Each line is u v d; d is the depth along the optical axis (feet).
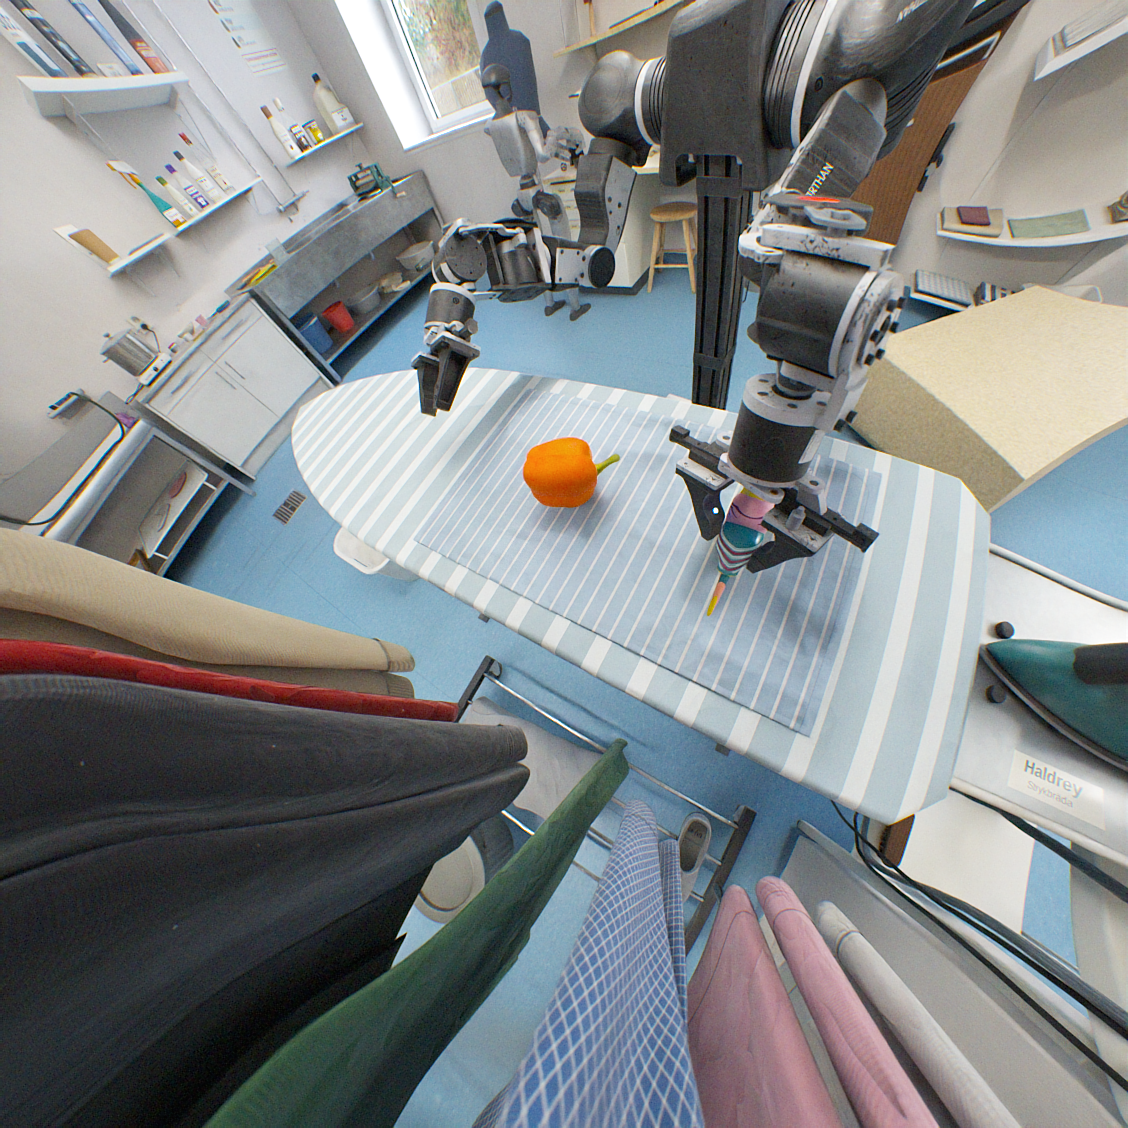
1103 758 0.671
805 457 0.652
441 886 2.703
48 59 3.851
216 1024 0.498
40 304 4.293
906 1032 0.438
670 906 0.731
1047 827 0.666
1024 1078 0.738
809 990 0.416
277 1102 0.194
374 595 5.172
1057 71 2.934
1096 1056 0.665
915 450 3.514
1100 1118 0.667
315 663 1.016
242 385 6.531
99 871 0.237
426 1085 2.493
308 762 0.498
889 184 3.863
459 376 1.230
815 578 1.030
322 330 7.897
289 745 0.477
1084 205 3.324
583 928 0.438
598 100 1.030
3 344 4.204
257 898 0.397
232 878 0.352
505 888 0.610
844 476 1.142
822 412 0.572
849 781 0.810
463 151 6.545
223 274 6.107
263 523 6.727
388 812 0.632
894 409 3.532
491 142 6.169
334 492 1.756
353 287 8.929
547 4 3.842
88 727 0.247
